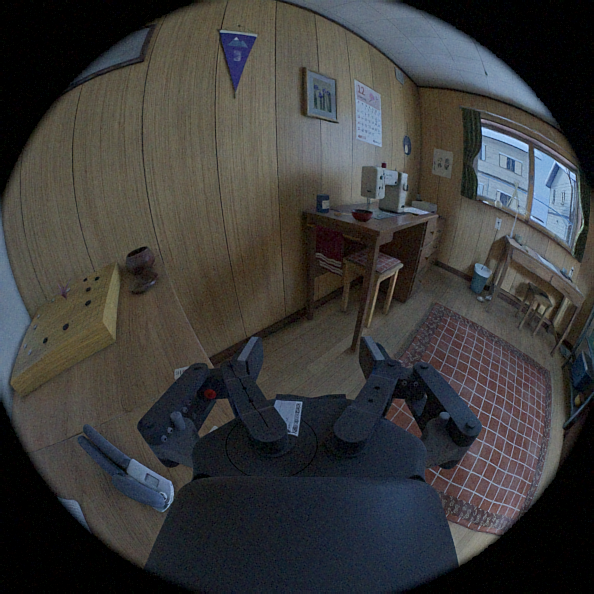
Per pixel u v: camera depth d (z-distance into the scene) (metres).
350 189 1.333
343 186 1.276
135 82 0.255
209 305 1.025
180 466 0.165
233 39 0.329
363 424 0.056
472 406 0.804
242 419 0.064
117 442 0.162
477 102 0.798
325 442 0.059
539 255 1.019
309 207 1.177
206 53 0.338
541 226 0.983
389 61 0.838
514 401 0.699
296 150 0.931
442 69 0.629
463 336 1.285
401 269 1.575
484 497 0.303
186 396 0.079
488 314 1.478
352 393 1.031
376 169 0.885
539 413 0.498
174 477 0.149
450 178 1.690
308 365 1.206
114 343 0.326
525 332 1.180
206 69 0.408
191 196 0.728
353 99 0.936
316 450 0.055
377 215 1.049
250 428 0.056
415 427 0.802
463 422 0.051
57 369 0.211
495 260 1.625
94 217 0.469
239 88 0.562
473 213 1.656
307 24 0.377
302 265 1.357
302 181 1.056
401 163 1.628
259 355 0.142
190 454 0.054
